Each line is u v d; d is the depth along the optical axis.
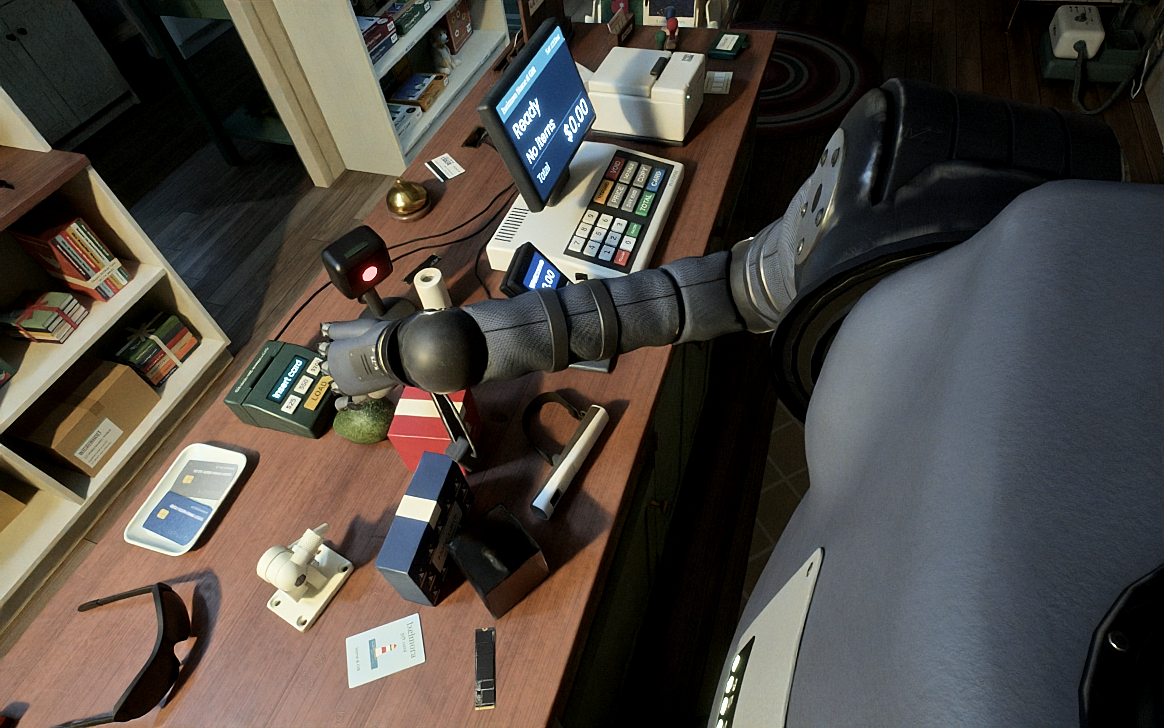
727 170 1.192
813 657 0.156
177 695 0.709
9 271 1.842
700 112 1.312
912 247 0.197
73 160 1.654
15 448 1.948
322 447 0.900
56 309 1.767
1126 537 0.105
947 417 0.132
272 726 0.678
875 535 0.144
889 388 0.184
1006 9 3.252
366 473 0.864
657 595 1.615
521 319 0.529
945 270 0.184
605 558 0.769
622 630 1.231
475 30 3.555
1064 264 0.143
